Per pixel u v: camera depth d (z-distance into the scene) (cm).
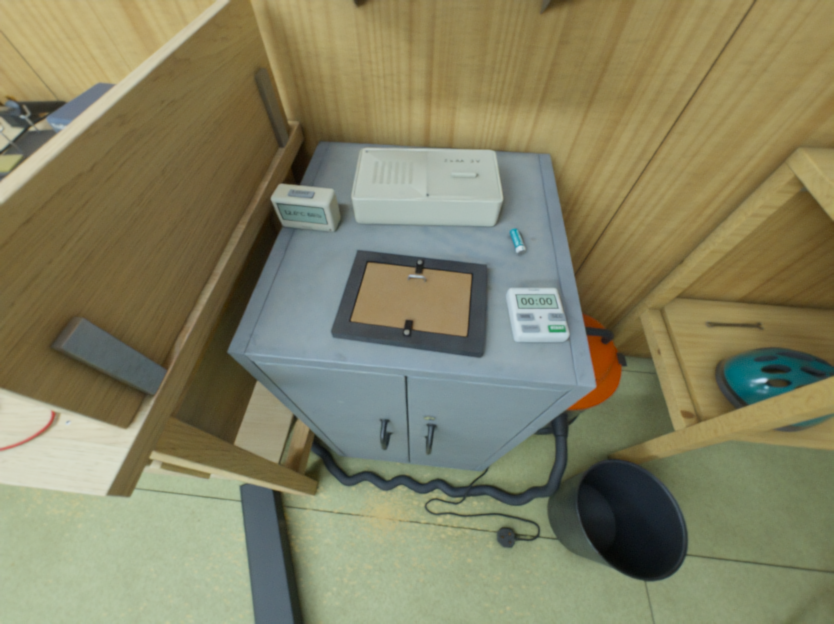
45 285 26.9
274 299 49.5
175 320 41.0
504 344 45.4
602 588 98.3
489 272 52.1
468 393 48.8
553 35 52.9
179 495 111.6
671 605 96.2
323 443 120.2
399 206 54.1
